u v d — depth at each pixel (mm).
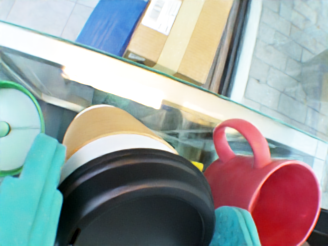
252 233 100
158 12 610
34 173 68
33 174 68
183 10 628
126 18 991
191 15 634
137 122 136
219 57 1244
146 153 91
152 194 82
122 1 989
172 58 617
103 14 967
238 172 230
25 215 56
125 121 127
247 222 104
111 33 974
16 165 228
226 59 1226
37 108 223
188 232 98
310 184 223
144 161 88
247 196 199
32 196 61
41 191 64
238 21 1216
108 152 92
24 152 231
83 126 129
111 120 127
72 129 139
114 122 123
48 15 1114
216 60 1257
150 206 86
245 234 98
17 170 216
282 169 252
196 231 99
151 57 604
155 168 87
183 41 626
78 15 1157
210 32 649
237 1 1265
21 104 231
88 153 97
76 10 1154
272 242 227
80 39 940
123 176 82
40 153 75
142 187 80
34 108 235
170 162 92
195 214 95
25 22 1081
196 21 637
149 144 102
